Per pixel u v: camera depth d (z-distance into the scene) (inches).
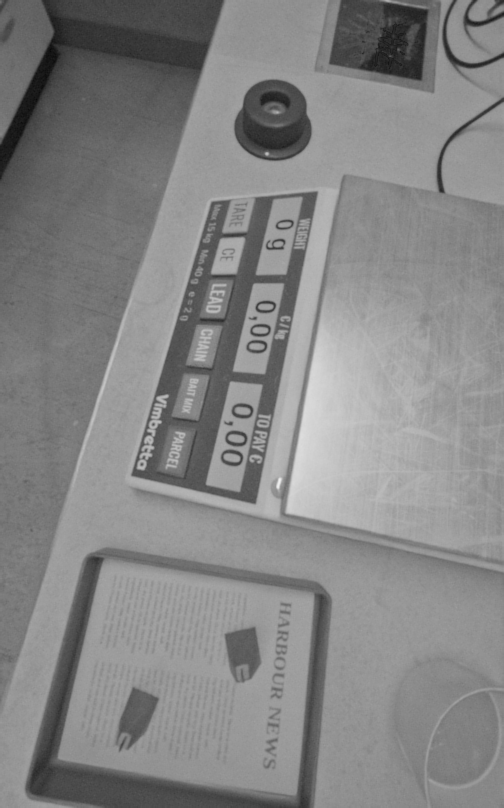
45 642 10.51
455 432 8.89
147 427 10.73
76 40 65.16
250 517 11.60
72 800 8.71
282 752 9.92
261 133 14.69
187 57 64.33
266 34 17.31
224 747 9.90
